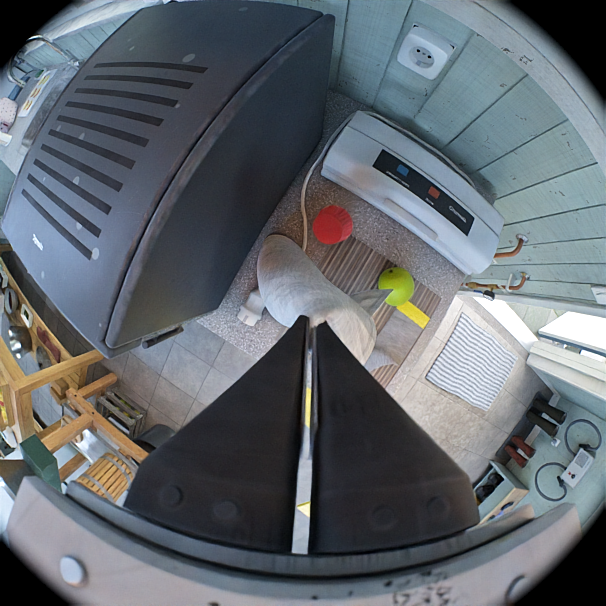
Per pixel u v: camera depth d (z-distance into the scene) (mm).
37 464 525
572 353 880
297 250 346
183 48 135
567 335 976
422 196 354
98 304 166
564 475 710
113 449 1008
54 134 149
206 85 141
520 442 1265
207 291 341
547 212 306
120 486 889
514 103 175
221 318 470
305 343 87
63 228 160
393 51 236
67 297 168
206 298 353
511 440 1376
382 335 452
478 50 136
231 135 164
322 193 433
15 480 387
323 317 101
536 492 905
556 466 877
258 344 472
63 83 436
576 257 307
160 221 157
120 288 167
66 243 162
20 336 1143
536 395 1340
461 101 254
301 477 1503
